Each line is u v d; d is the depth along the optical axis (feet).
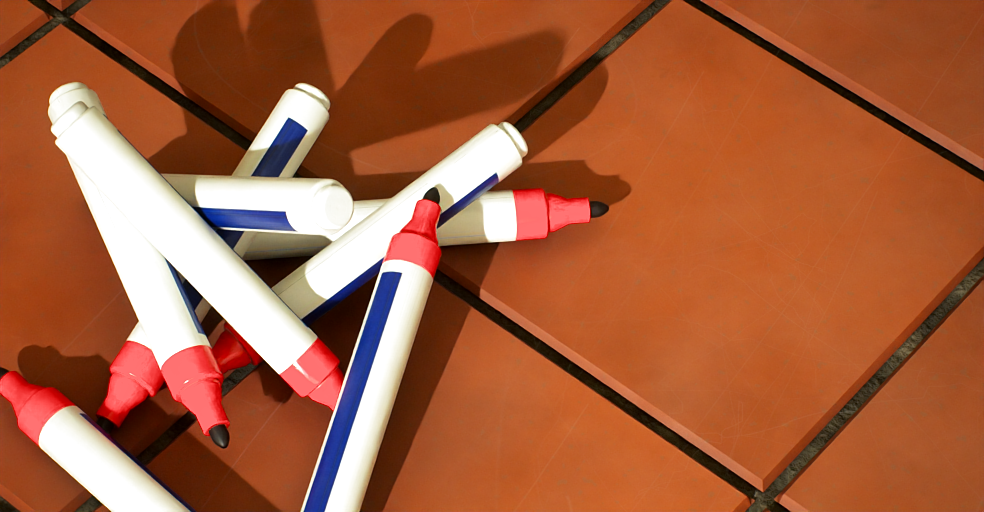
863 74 2.937
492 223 2.734
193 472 2.584
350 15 2.978
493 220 2.734
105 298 2.717
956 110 2.906
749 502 2.584
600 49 2.969
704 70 2.937
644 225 2.795
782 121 2.892
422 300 2.608
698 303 2.731
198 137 2.857
